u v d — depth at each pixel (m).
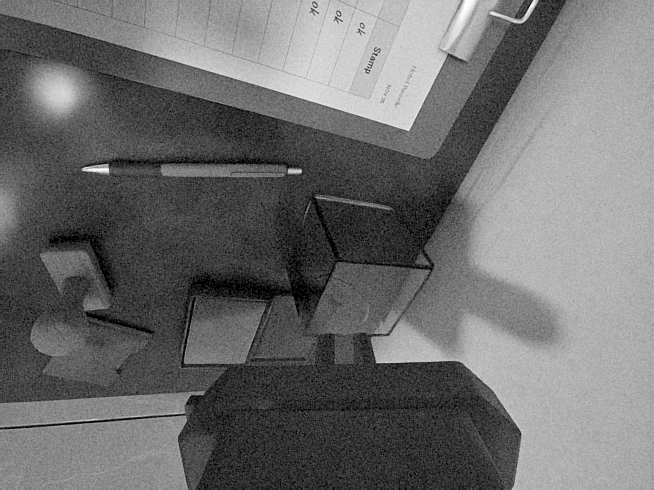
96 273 0.261
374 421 0.111
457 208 0.318
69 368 0.338
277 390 0.125
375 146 0.262
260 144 0.241
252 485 0.090
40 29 0.171
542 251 0.239
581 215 0.216
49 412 0.413
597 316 0.204
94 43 0.180
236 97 0.214
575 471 0.210
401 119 0.248
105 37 0.179
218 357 0.367
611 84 0.202
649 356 0.179
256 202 0.270
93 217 0.247
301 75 0.213
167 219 0.262
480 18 0.207
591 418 0.204
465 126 0.268
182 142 0.227
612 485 0.191
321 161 0.260
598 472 0.198
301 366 0.139
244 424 0.113
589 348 0.207
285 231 0.295
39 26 0.170
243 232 0.286
